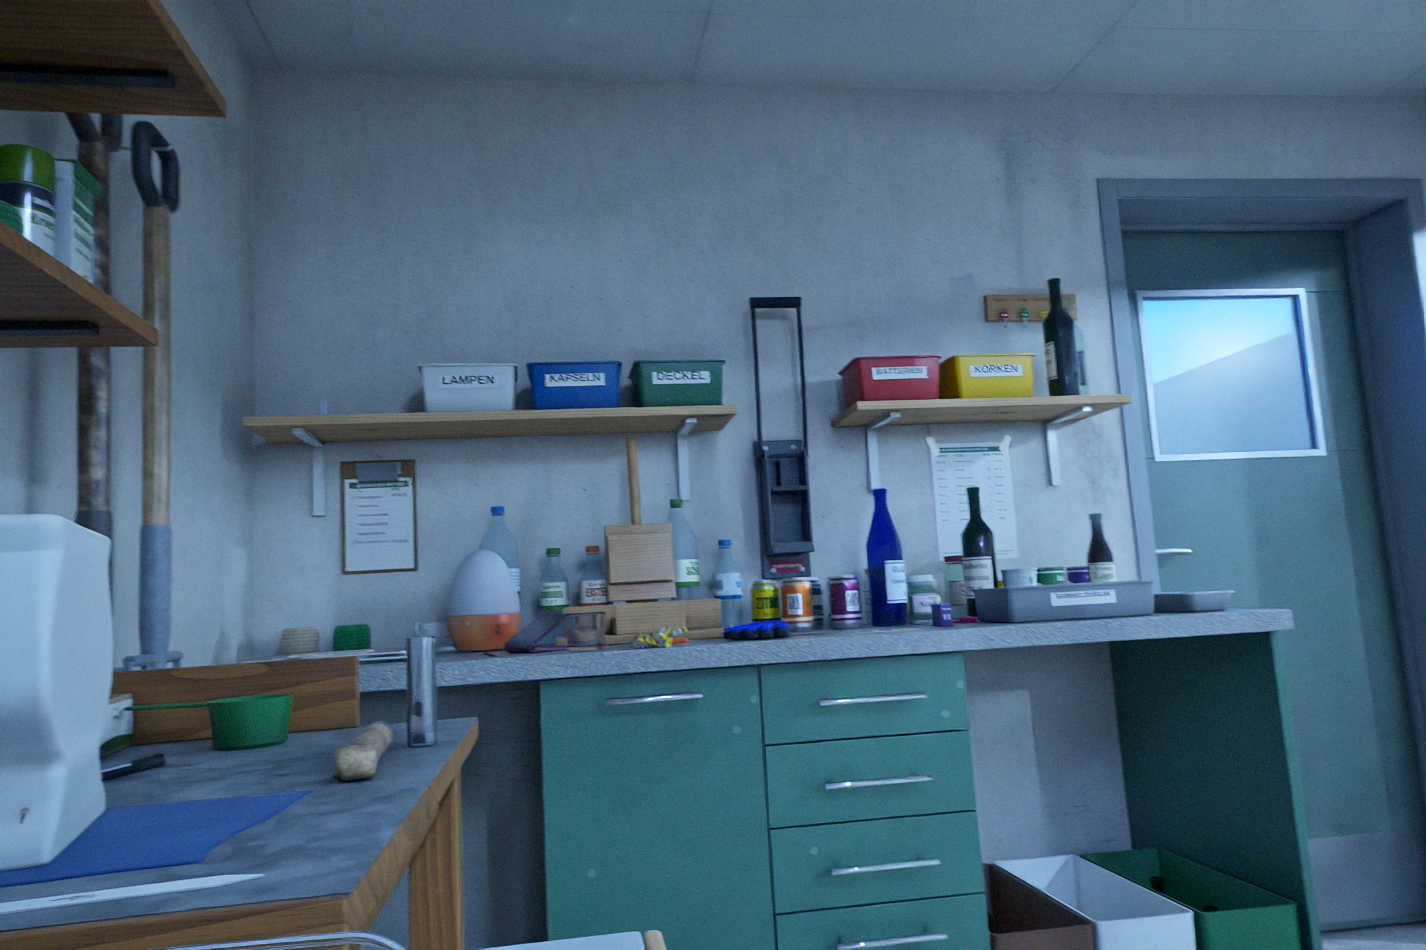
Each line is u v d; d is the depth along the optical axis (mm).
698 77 2501
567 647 1847
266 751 1019
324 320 2316
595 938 382
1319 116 2803
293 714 1184
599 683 1737
